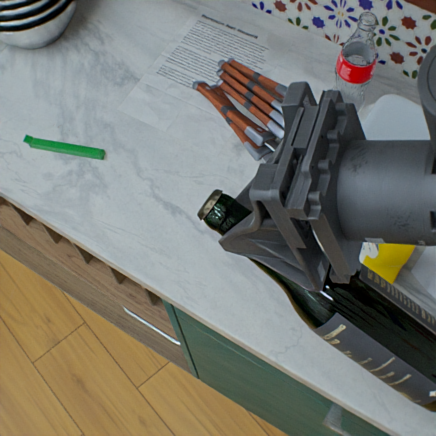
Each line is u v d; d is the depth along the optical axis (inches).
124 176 31.74
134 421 59.81
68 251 47.55
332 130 12.05
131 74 34.78
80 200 31.19
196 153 32.22
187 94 33.95
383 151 11.88
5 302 65.88
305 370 26.94
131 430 59.41
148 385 61.42
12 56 35.81
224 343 35.01
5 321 64.89
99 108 33.77
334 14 33.64
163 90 34.13
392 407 26.03
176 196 31.11
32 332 64.27
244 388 45.48
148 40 35.91
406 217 11.43
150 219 30.58
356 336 15.43
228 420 59.59
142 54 35.43
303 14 35.09
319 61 34.77
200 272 29.22
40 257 63.16
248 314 28.21
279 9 35.91
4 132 33.30
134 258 29.66
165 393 61.00
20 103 34.16
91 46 35.88
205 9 36.86
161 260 29.56
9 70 35.32
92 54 35.59
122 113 33.56
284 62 34.81
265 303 28.42
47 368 62.46
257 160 31.62
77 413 60.29
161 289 28.90
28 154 32.58
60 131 33.17
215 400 60.54
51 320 64.82
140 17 36.79
